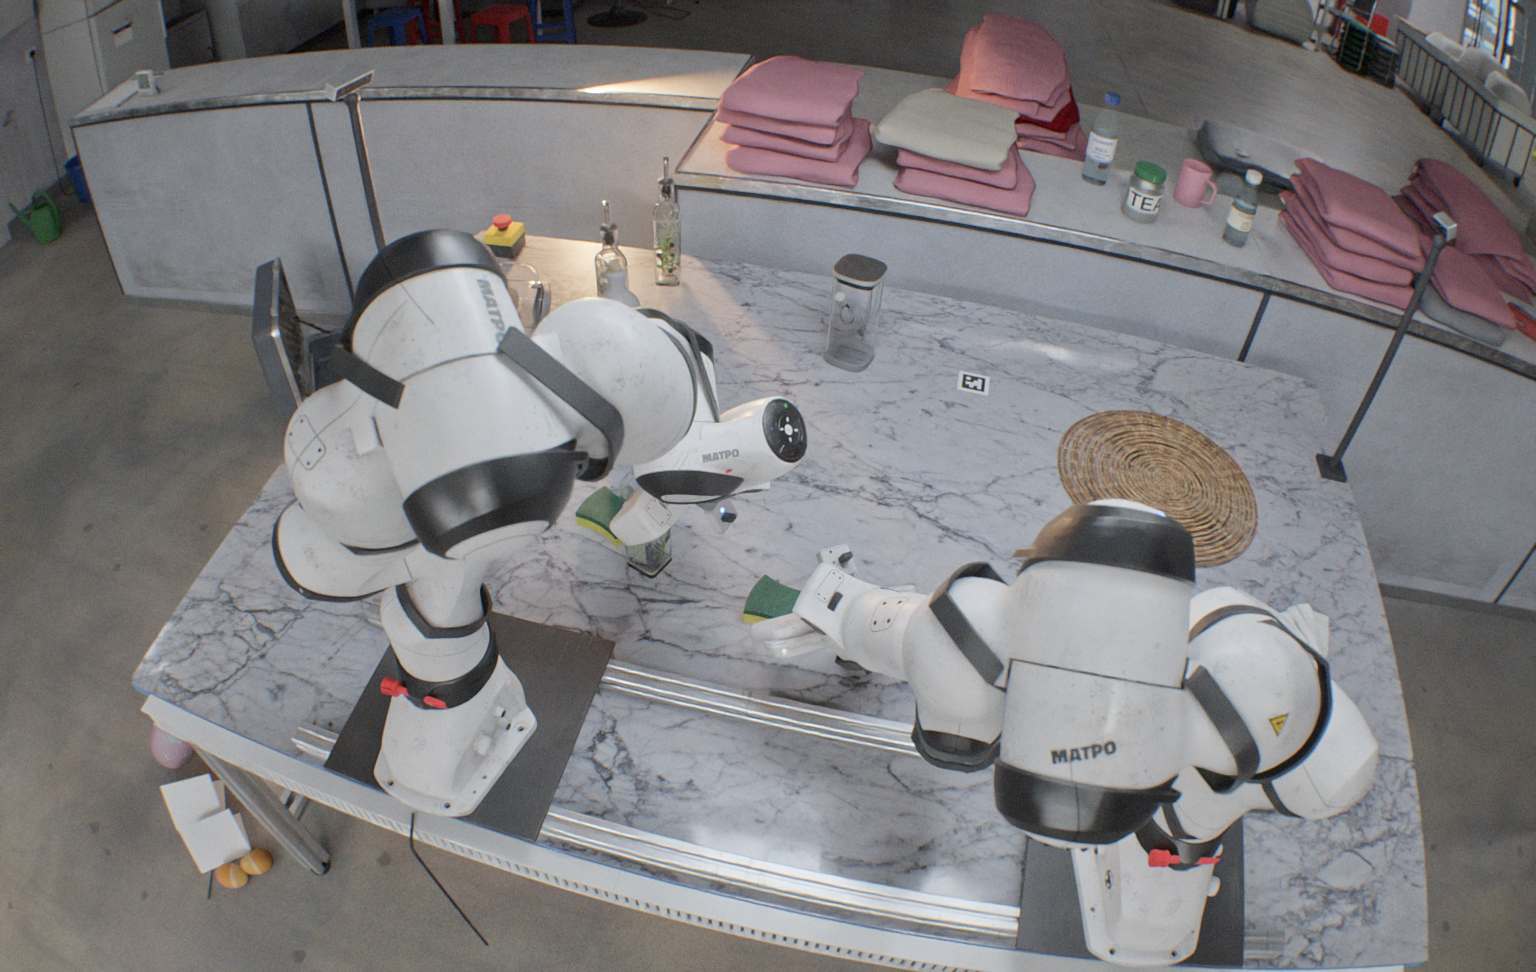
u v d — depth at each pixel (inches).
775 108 66.47
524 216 98.76
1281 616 47.73
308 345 106.73
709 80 88.46
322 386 106.53
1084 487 55.88
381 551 26.07
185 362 110.68
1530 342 65.01
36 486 92.57
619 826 38.56
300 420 21.80
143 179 103.40
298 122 93.95
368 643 46.17
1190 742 19.53
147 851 62.28
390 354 20.29
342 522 22.99
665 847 38.13
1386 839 37.87
